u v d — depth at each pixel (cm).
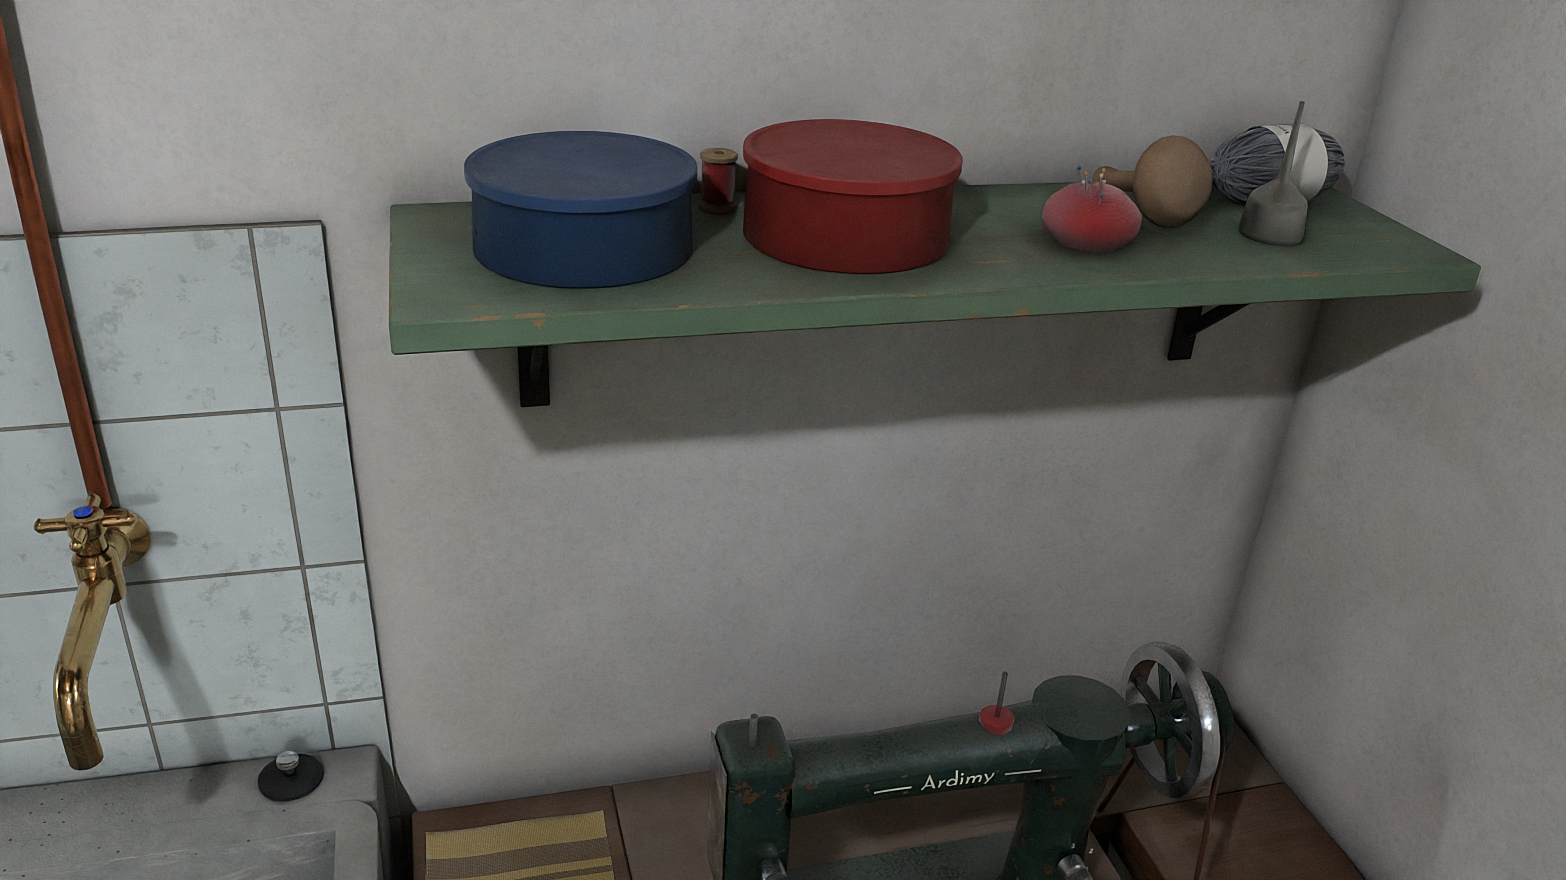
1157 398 120.8
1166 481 126.4
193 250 89.8
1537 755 98.9
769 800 93.9
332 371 97.1
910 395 113.2
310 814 107.2
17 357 90.1
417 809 122.1
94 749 85.6
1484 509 102.6
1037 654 133.7
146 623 103.5
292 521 102.5
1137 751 108.8
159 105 85.3
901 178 83.3
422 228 88.5
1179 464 125.7
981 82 100.3
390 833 120.0
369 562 107.3
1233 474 128.4
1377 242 97.6
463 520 107.6
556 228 78.5
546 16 89.2
